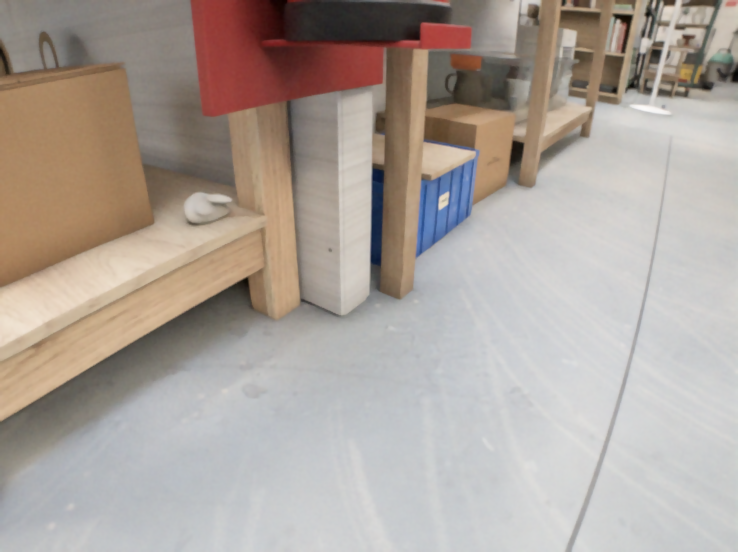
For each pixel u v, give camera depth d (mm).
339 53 494
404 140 635
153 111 812
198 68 375
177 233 585
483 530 423
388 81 605
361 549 411
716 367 610
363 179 657
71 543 401
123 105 514
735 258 927
